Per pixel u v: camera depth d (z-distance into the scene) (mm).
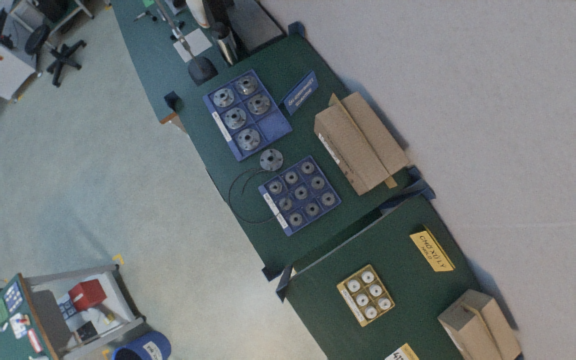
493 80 270
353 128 528
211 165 619
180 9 831
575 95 174
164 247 1519
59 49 1849
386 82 494
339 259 578
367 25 429
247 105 643
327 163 617
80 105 1714
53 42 1877
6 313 673
